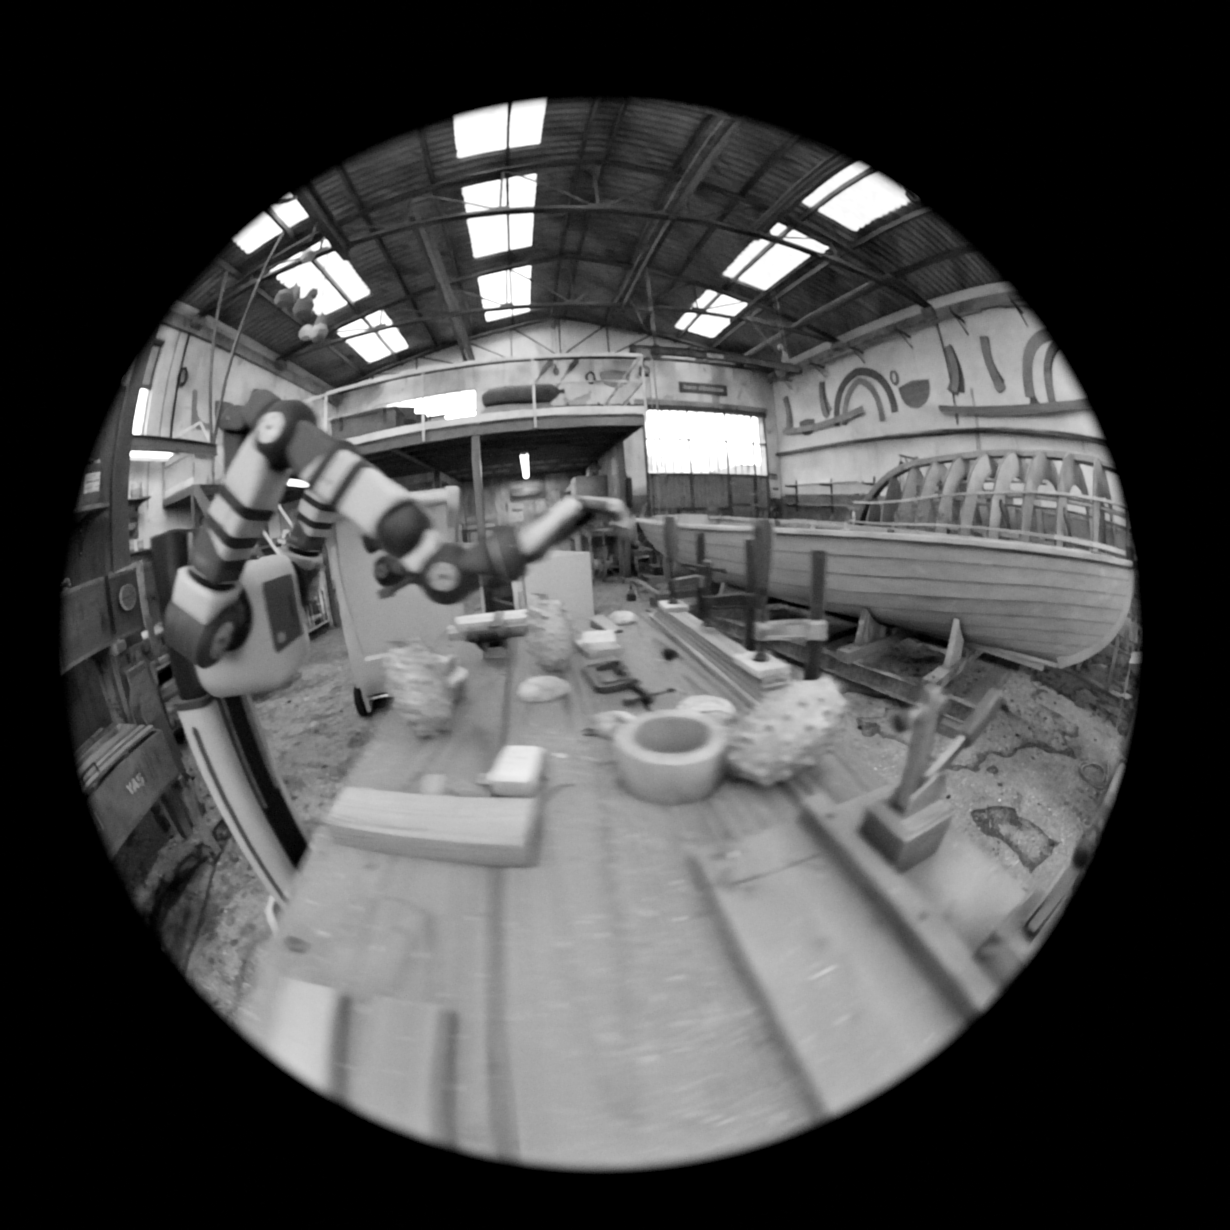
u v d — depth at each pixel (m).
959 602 1.665
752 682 0.552
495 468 8.479
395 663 0.470
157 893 0.645
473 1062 0.133
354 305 5.355
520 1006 0.177
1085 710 1.304
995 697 0.214
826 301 6.039
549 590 2.148
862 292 4.729
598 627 0.961
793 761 0.339
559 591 2.186
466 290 6.678
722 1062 0.129
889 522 4.708
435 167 2.504
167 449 2.230
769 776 0.354
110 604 0.752
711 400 10.698
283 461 0.373
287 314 4.354
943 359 4.645
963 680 2.109
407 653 0.478
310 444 0.364
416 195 2.880
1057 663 1.280
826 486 9.538
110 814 0.469
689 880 0.279
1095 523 1.279
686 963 0.205
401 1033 0.134
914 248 3.003
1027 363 2.740
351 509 0.390
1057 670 1.890
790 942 0.191
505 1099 0.110
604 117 2.020
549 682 0.630
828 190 2.640
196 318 2.473
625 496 6.431
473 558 0.427
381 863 0.294
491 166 2.885
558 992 0.189
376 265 4.485
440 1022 0.148
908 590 1.888
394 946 0.212
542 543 0.440
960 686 2.039
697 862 0.277
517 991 0.189
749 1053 0.131
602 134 2.477
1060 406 2.409
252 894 0.898
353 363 7.829
